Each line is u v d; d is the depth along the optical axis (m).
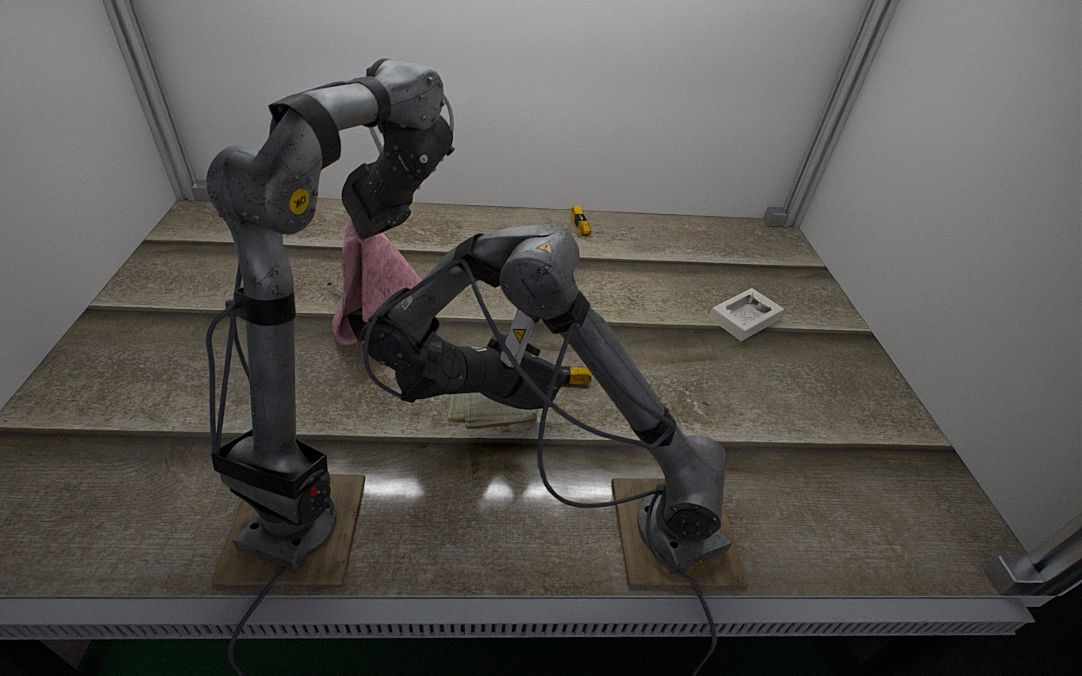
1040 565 0.757
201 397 0.914
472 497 0.815
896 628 0.745
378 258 0.978
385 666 1.073
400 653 1.091
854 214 1.219
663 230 1.386
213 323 0.564
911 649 0.949
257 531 0.720
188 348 0.991
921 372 1.017
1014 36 0.855
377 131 0.822
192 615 0.677
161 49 1.158
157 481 0.800
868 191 1.176
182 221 1.275
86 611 0.673
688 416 0.955
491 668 1.082
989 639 1.417
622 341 1.081
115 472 0.806
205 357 0.978
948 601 0.753
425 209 1.383
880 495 0.865
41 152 0.932
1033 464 0.804
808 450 0.919
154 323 1.031
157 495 0.784
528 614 0.704
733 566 0.756
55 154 0.962
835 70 1.224
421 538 0.765
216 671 1.048
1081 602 1.504
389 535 0.765
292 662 1.067
